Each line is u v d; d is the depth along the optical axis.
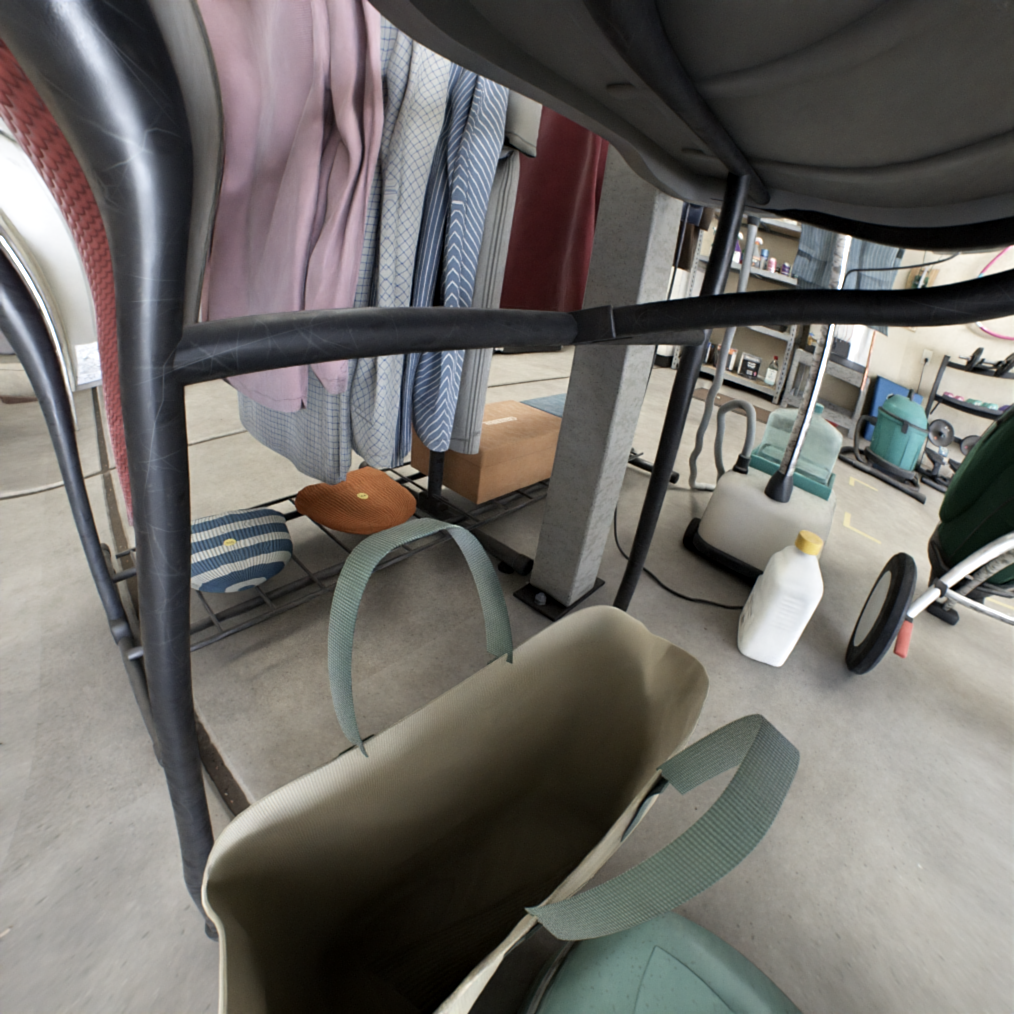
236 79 0.454
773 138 0.285
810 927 0.358
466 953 0.324
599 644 0.392
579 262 0.727
